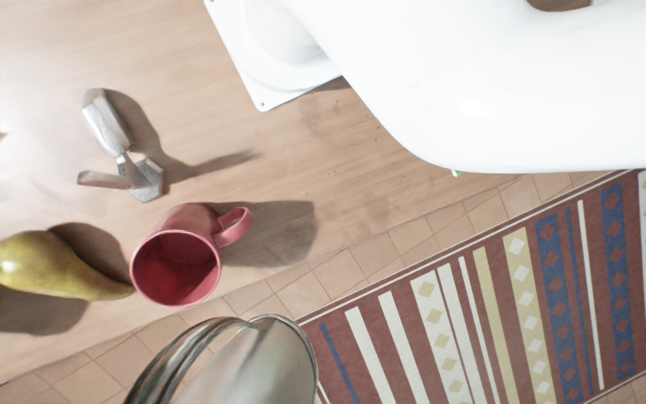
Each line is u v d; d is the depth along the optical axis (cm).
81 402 147.0
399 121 15.2
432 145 15.0
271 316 16.7
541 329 197.5
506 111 12.2
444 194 46.3
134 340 144.9
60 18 32.1
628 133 9.4
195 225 32.3
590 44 10.7
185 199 38.9
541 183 170.5
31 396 141.4
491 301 183.4
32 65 32.5
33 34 32.0
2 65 32.1
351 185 43.0
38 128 34.0
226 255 41.8
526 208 172.6
